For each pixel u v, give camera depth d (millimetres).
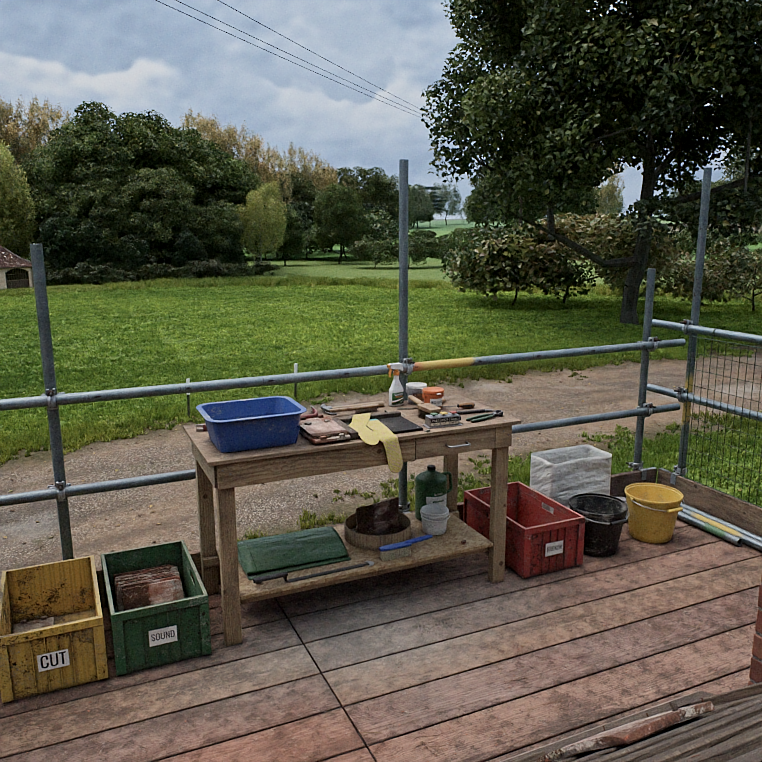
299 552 3414
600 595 3545
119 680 2895
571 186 27319
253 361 23194
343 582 3684
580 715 2680
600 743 962
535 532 3664
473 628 3261
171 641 2975
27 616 3283
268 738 2566
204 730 2608
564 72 24976
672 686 2846
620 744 926
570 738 2017
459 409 3708
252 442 3038
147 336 29073
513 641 3158
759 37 24571
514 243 39907
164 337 29155
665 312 38274
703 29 23571
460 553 3604
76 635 2818
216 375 21105
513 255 38040
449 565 3865
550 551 3736
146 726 2629
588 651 3082
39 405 3160
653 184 31091
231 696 2799
